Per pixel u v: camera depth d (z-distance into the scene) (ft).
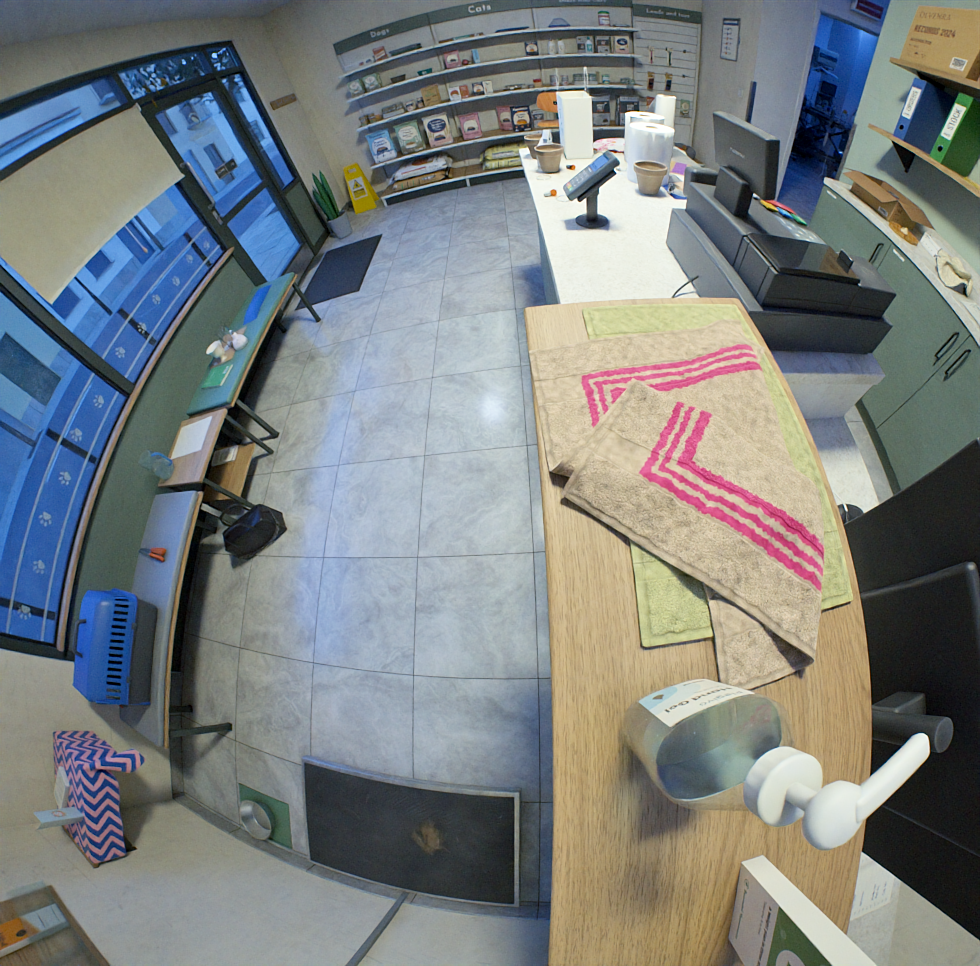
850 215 3.098
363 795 3.287
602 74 6.531
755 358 1.045
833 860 0.344
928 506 0.684
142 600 3.337
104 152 2.281
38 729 1.560
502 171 9.754
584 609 0.897
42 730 1.612
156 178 3.592
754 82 4.347
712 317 1.238
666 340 1.206
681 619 0.818
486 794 3.162
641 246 2.451
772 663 0.703
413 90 7.687
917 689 0.566
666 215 2.652
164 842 2.037
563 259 2.499
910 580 0.738
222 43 3.440
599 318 1.326
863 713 0.548
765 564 0.785
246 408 5.557
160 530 4.128
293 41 5.167
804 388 1.829
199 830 2.702
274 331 8.263
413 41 6.015
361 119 7.850
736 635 0.755
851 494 1.826
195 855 2.111
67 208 2.091
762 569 0.785
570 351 1.272
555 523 1.017
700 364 1.114
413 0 4.672
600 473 0.982
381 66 6.710
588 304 1.392
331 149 9.381
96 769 1.718
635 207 2.779
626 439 1.034
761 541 0.792
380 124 8.727
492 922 2.152
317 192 8.637
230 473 5.600
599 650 0.842
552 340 1.330
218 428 4.832
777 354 1.784
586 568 0.944
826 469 1.953
